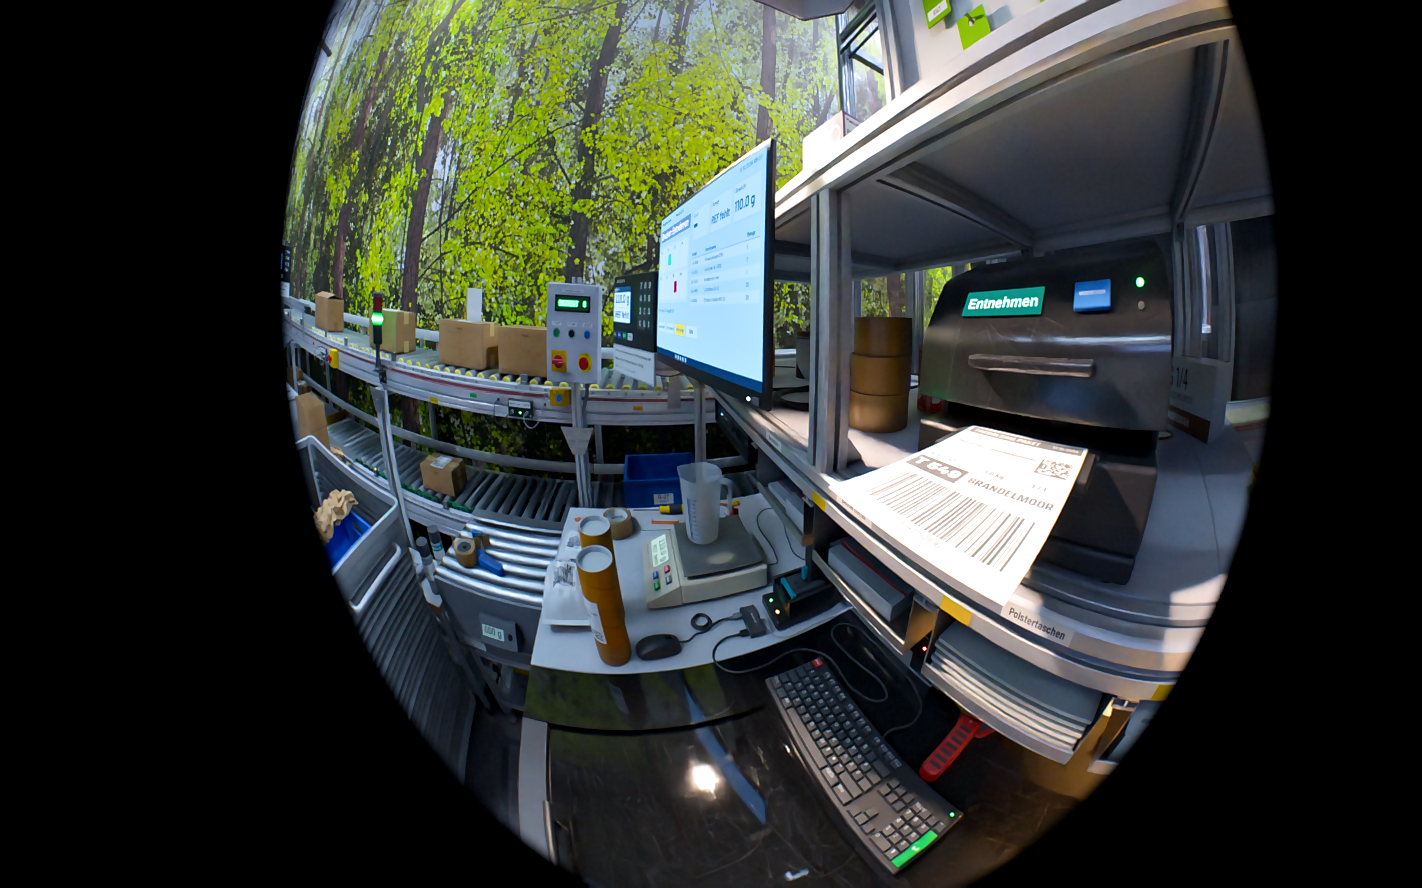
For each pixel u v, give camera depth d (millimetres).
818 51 2465
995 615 133
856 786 187
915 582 197
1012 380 179
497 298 1347
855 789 182
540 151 1491
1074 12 96
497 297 1347
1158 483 111
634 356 910
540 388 1019
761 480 549
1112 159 223
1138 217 306
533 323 1457
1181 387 157
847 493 137
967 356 219
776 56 2270
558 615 413
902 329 473
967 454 162
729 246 508
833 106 2495
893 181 344
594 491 1474
